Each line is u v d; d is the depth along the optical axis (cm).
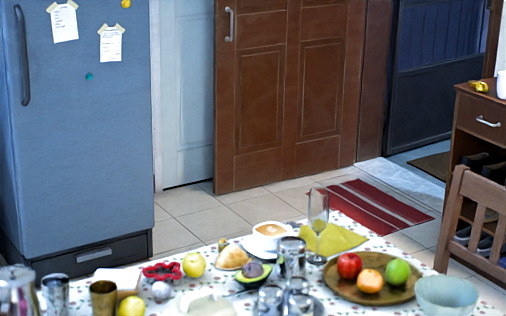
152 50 431.1
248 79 442.6
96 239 369.4
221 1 418.7
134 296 208.4
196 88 455.8
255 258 241.3
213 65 432.3
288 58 450.6
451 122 541.8
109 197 365.9
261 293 211.7
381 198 459.2
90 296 206.0
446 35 512.7
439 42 510.8
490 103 355.8
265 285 214.7
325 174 489.4
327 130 481.3
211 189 467.0
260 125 456.4
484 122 357.6
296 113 465.6
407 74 500.6
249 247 244.7
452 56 522.2
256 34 435.5
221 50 428.1
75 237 363.3
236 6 424.9
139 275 224.0
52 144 343.3
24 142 336.5
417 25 494.5
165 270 231.3
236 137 451.6
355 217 437.1
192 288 225.5
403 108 509.8
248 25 431.3
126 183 368.2
